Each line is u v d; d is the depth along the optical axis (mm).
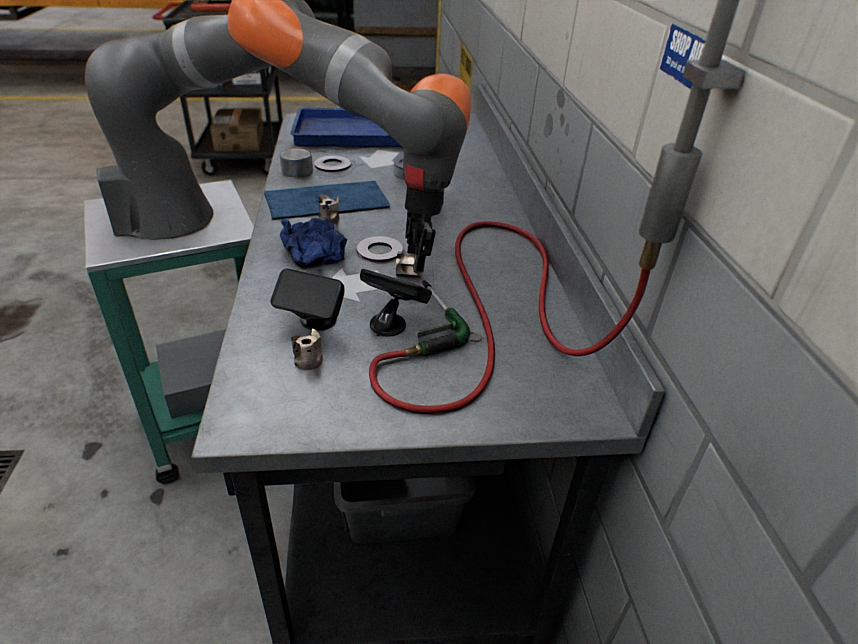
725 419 737
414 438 916
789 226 616
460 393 998
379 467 1065
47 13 7665
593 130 1127
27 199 3504
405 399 983
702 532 795
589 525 1203
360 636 1346
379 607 1400
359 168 1732
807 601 607
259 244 1372
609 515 1100
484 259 1344
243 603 1624
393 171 1721
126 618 1584
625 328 985
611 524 1092
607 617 1123
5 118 4572
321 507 1615
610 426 947
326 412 955
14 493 1886
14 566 1692
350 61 1116
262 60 1281
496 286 1258
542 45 1421
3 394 2232
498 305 1203
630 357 943
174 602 1621
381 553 1511
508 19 1729
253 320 1143
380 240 1388
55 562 1705
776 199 634
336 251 1314
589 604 1214
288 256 1333
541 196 1386
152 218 1511
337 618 1377
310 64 1138
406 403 959
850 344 543
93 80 1316
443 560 1500
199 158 3710
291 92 5278
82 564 1702
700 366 788
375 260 1321
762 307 663
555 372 1046
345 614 1385
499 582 1457
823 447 579
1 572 1677
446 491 1660
